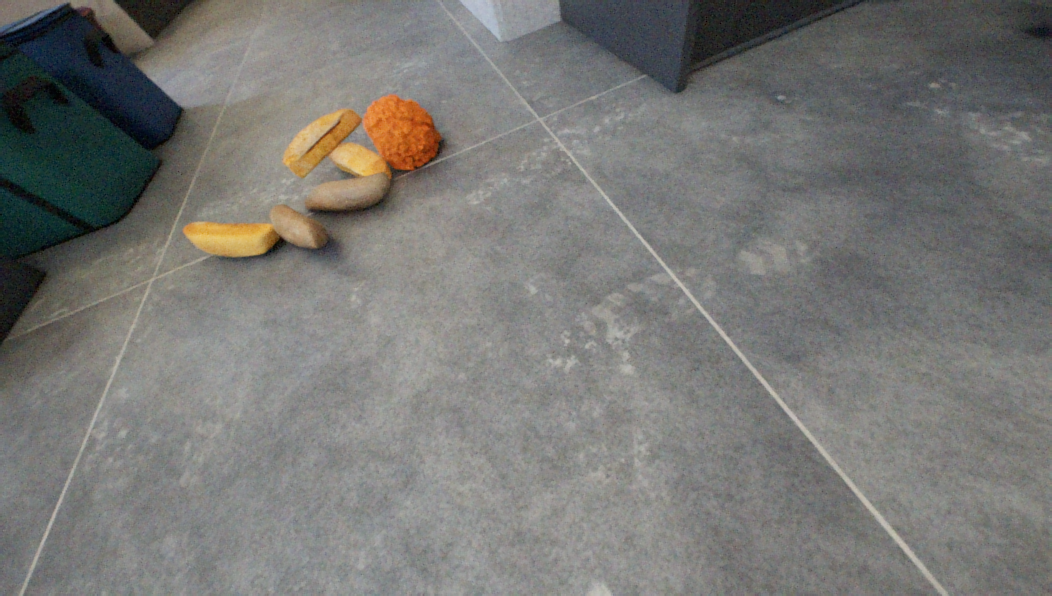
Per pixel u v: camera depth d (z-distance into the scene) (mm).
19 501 410
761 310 355
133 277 630
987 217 361
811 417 294
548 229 482
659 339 360
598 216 476
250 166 787
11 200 678
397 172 645
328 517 329
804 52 593
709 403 316
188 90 1236
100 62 870
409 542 303
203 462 389
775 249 391
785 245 391
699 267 398
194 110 1095
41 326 603
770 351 331
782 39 629
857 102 497
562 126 618
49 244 761
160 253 657
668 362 345
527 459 321
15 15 1622
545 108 664
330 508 333
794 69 572
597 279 418
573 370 360
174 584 324
